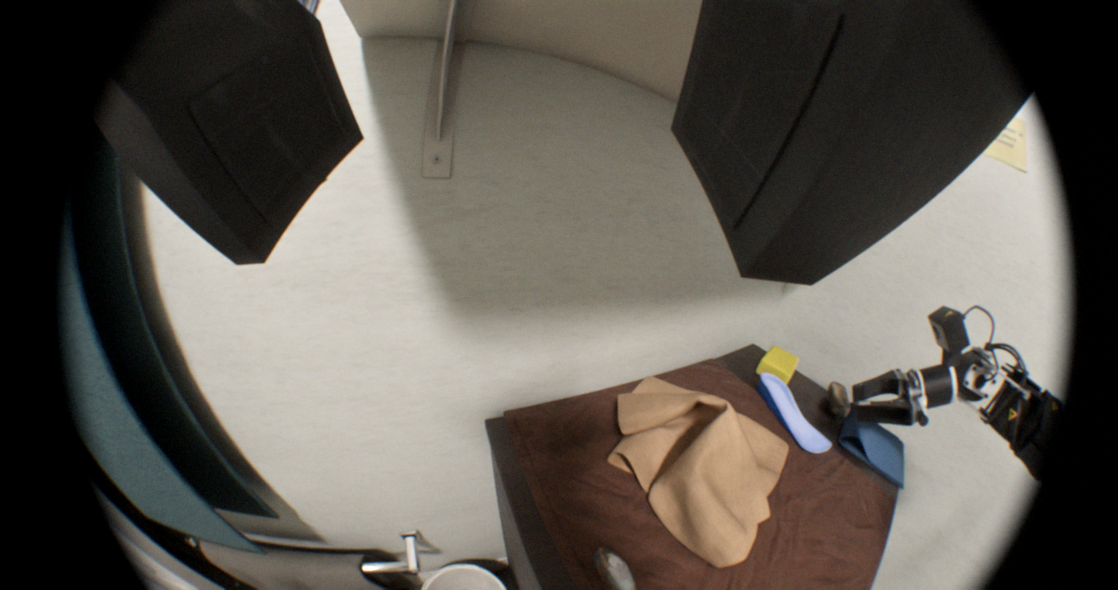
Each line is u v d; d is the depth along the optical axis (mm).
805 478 205
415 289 220
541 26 134
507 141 205
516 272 256
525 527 178
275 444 192
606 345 346
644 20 113
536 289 272
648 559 153
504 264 248
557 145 223
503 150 207
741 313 485
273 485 201
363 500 281
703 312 416
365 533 310
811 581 93
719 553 122
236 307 138
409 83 151
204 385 126
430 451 296
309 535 257
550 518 188
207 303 118
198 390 121
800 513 165
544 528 179
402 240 200
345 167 156
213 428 137
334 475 245
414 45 138
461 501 364
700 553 139
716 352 496
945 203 165
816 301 475
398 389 247
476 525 417
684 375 412
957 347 95
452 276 231
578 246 273
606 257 292
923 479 160
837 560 99
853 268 385
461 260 229
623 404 292
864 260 358
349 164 157
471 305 249
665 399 257
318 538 268
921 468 174
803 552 124
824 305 456
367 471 266
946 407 159
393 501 305
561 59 189
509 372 298
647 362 400
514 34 146
